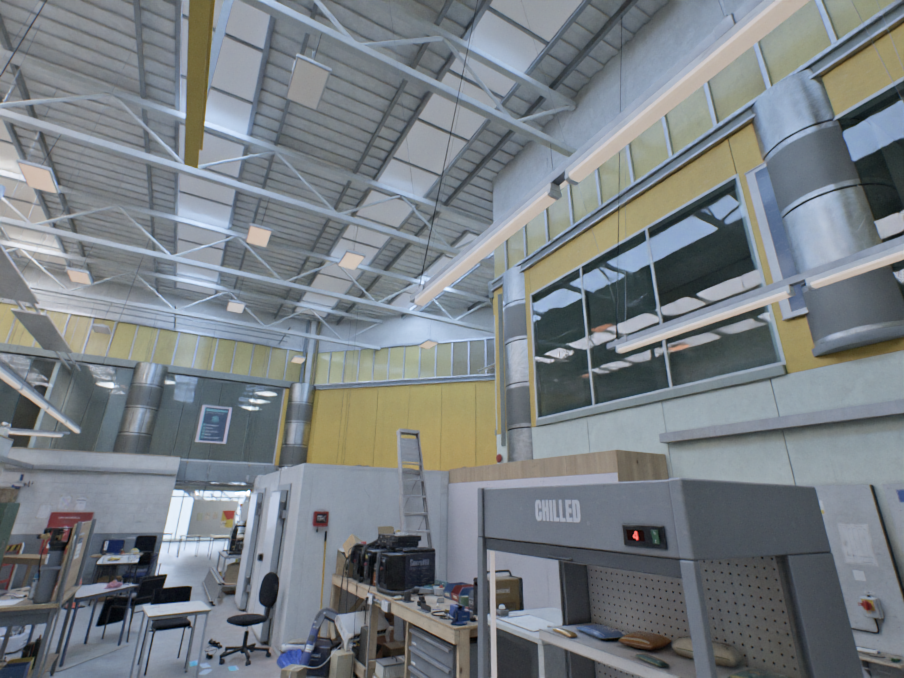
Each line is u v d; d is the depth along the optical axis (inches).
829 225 161.79
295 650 224.71
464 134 349.46
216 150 369.16
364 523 270.25
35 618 176.21
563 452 261.56
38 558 365.72
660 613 70.87
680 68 64.64
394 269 551.72
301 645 229.55
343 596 253.13
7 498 348.86
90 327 571.51
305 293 611.07
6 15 271.73
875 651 130.85
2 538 344.98
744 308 133.11
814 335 162.93
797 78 182.25
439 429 605.45
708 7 232.67
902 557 134.30
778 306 176.38
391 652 209.73
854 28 172.33
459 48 272.30
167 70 302.38
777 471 166.29
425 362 645.31
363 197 419.00
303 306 630.97
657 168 236.61
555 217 310.33
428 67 299.40
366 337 685.48
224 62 295.50
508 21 266.60
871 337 145.38
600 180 278.27
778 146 182.81
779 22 55.03
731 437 182.49
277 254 522.59
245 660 228.73
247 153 373.71
